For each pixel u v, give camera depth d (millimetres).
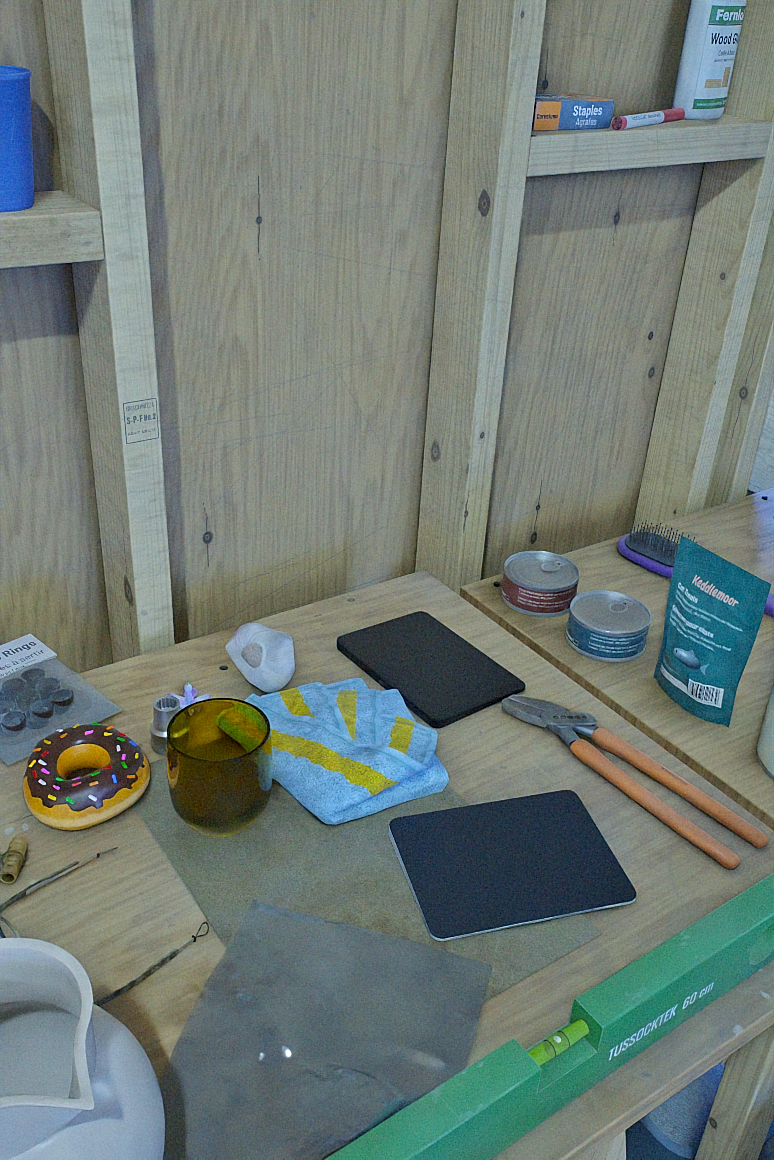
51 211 824
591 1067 627
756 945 728
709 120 1210
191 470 1095
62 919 731
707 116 1203
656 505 1523
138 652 1058
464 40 1029
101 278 874
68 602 1084
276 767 849
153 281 979
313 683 954
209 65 920
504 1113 583
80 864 766
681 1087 662
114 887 758
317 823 821
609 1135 628
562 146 1064
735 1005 699
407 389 1210
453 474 1225
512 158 1036
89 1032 481
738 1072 1053
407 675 983
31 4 824
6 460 978
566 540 1502
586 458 1445
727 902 699
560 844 805
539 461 1393
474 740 921
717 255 1330
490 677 993
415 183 1091
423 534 1311
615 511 1536
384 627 1055
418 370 1206
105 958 705
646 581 1258
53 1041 586
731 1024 686
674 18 1186
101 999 660
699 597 995
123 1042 526
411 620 1071
